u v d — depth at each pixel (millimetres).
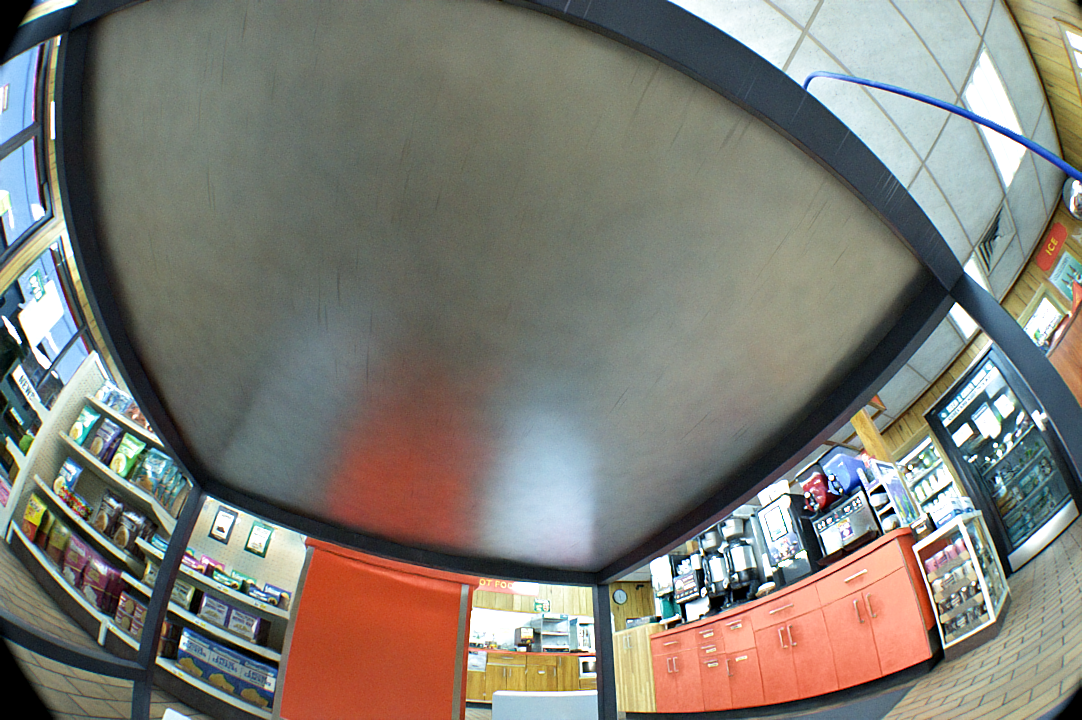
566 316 419
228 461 683
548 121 283
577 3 189
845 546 1572
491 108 274
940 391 2702
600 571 1061
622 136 291
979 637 576
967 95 1027
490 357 458
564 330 432
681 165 307
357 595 895
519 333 434
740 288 394
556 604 5591
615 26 200
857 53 1123
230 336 427
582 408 524
